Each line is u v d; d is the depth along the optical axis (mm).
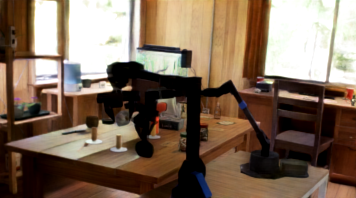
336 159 3841
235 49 4643
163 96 1834
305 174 1848
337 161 3841
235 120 2676
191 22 4769
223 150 2322
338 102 3877
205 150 1941
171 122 2266
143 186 1629
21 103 3199
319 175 1891
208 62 4780
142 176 1562
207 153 1947
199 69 4835
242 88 4693
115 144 1914
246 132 2452
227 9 4597
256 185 1697
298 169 1840
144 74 1375
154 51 4606
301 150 3417
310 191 1755
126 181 1676
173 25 4851
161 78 1293
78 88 3582
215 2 4630
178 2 4781
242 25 4569
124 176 1590
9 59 2871
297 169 1840
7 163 3137
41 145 1805
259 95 3956
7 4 2792
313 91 3242
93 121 2154
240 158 2048
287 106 4252
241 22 4568
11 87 2921
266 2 4351
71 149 1785
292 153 4609
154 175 1557
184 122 2491
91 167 1637
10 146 1767
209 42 4734
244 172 1821
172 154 1837
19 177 3110
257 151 1891
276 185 1716
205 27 4720
